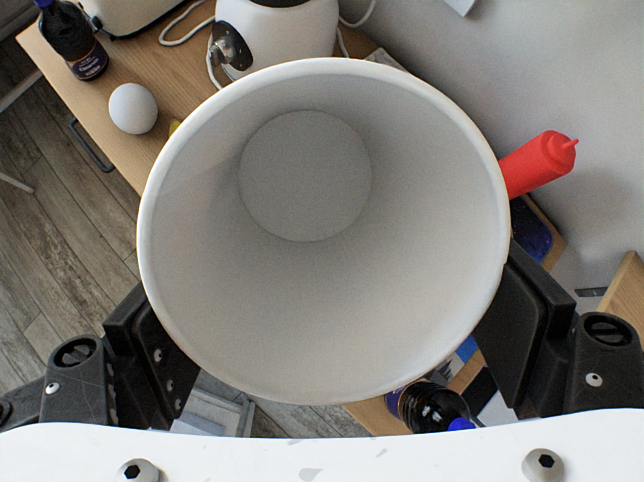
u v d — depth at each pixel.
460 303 0.088
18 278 1.175
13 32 1.327
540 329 0.062
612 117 0.333
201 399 1.072
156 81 0.479
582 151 0.401
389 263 0.122
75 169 1.273
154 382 0.072
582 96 0.347
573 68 0.331
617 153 0.358
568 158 0.345
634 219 0.396
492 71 0.427
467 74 0.464
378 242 0.135
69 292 1.199
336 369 0.096
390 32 0.510
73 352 0.062
